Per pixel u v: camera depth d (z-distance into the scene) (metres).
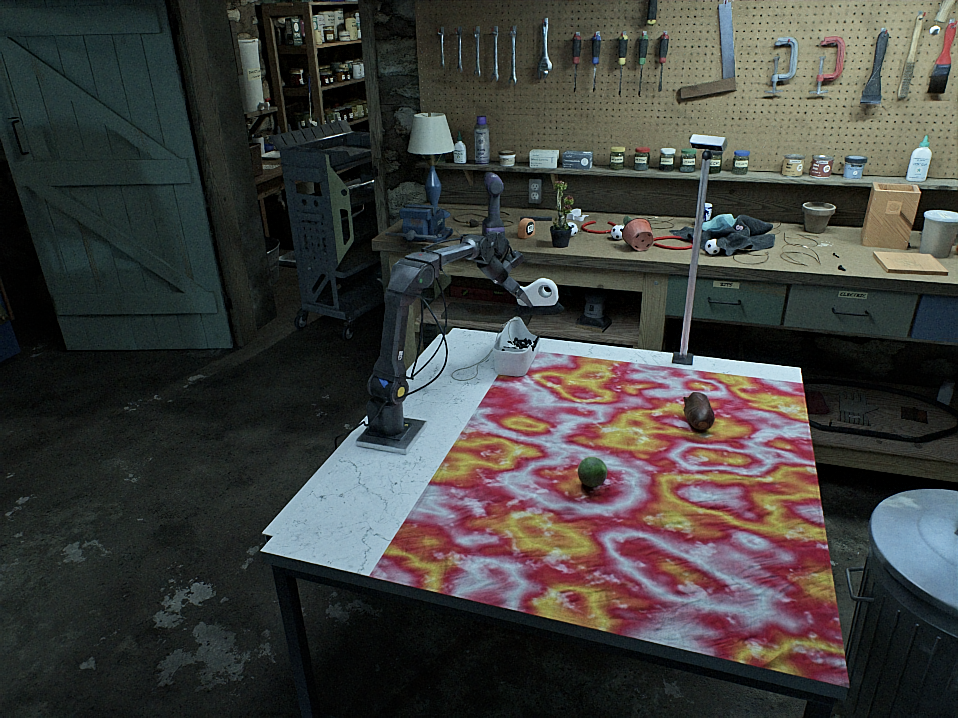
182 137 3.470
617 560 1.385
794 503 1.527
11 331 3.878
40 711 1.961
